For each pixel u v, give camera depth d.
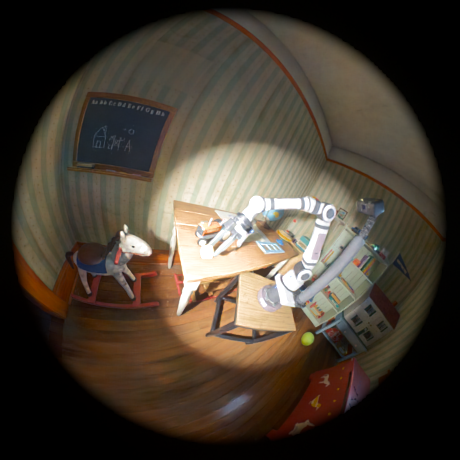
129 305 0.480
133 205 0.586
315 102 0.558
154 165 0.511
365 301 0.491
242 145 0.698
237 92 0.409
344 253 0.273
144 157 0.456
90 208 0.391
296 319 1.001
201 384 0.251
